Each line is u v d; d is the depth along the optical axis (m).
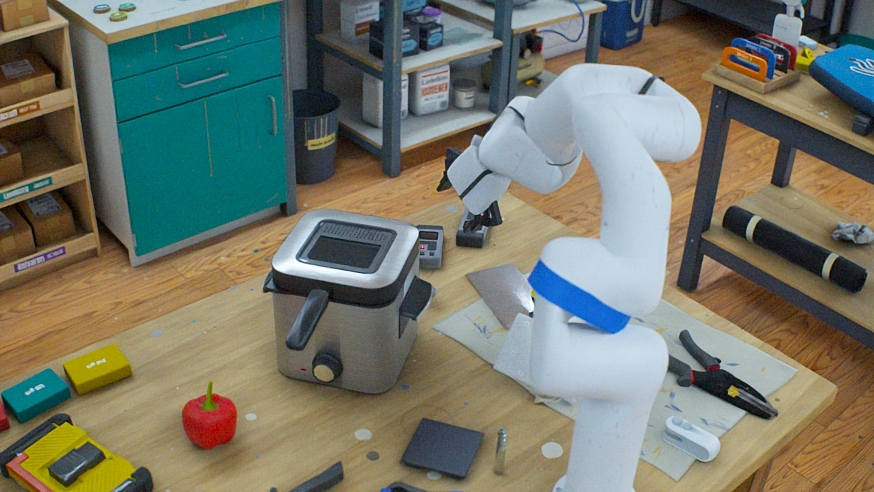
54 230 3.334
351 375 1.539
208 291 3.241
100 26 2.858
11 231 3.184
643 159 1.138
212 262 3.389
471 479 1.404
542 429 1.499
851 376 2.952
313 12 3.985
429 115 4.179
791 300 2.997
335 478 1.371
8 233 3.169
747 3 5.484
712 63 5.197
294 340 1.357
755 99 2.812
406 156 4.109
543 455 1.450
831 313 2.887
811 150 2.759
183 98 3.117
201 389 1.547
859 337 2.828
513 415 1.525
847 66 2.772
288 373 1.573
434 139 4.010
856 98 2.618
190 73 3.092
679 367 1.602
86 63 3.061
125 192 3.144
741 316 3.218
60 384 1.499
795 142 2.795
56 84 3.154
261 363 1.610
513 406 1.543
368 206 3.749
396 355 1.549
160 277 3.299
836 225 3.285
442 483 1.395
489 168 1.547
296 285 1.473
